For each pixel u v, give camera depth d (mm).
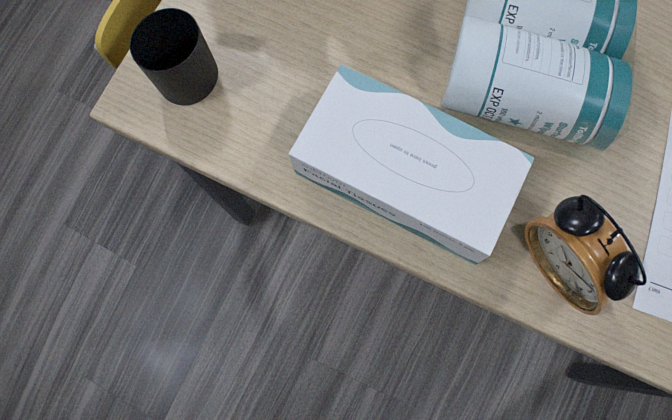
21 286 1365
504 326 1300
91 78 1497
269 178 654
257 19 705
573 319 603
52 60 1518
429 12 698
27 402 1293
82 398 1293
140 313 1339
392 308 1321
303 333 1315
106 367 1310
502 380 1271
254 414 1274
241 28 703
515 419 1247
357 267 1347
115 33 989
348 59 686
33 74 1511
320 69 685
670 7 693
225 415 1276
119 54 1023
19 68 1519
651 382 584
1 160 1452
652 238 618
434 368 1284
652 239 618
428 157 578
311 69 685
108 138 1451
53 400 1293
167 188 1412
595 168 643
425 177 573
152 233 1385
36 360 1319
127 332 1329
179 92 640
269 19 704
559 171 643
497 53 563
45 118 1475
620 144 648
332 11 704
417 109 591
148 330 1329
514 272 618
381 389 1278
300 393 1283
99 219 1400
